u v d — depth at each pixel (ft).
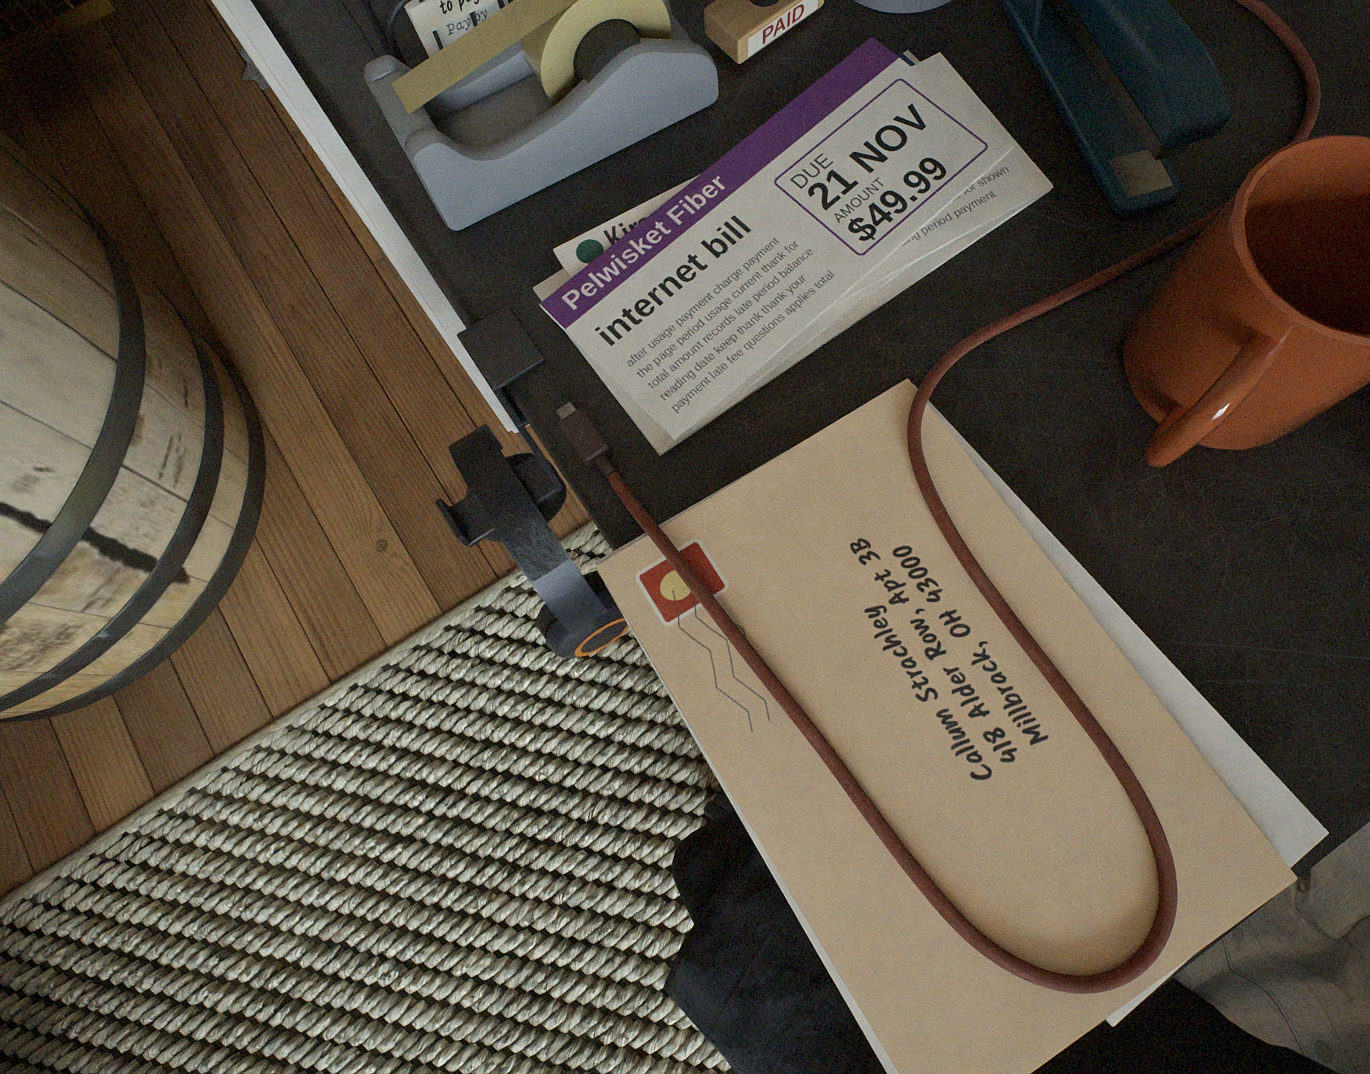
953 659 1.056
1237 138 1.332
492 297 1.313
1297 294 1.170
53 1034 3.270
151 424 2.997
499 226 1.350
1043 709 1.034
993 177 1.307
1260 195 1.027
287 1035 3.232
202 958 3.308
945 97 1.346
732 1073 3.136
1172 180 1.285
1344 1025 1.664
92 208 4.387
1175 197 1.281
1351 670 1.092
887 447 1.142
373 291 4.160
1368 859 1.729
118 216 4.365
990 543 1.097
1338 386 0.974
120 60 4.668
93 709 3.622
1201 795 0.997
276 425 3.973
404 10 1.463
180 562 3.333
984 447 1.203
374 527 3.801
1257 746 1.070
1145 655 1.067
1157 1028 1.658
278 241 4.273
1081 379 1.227
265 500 3.866
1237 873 0.971
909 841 0.998
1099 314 1.255
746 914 1.872
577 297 1.272
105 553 2.929
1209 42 1.388
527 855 3.351
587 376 1.266
